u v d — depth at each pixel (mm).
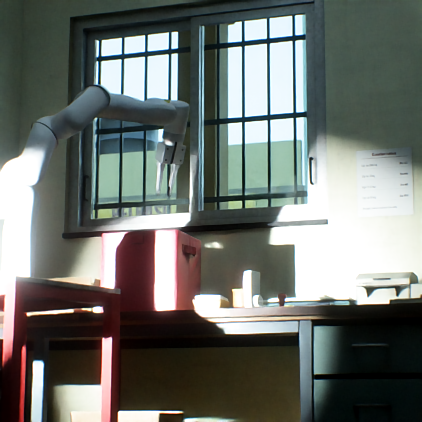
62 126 3435
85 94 3458
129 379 4348
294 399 4126
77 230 4571
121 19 4684
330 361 3416
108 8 4679
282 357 4169
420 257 4073
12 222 3315
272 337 4148
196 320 3554
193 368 4273
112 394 3279
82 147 4665
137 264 3761
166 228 4394
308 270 4198
